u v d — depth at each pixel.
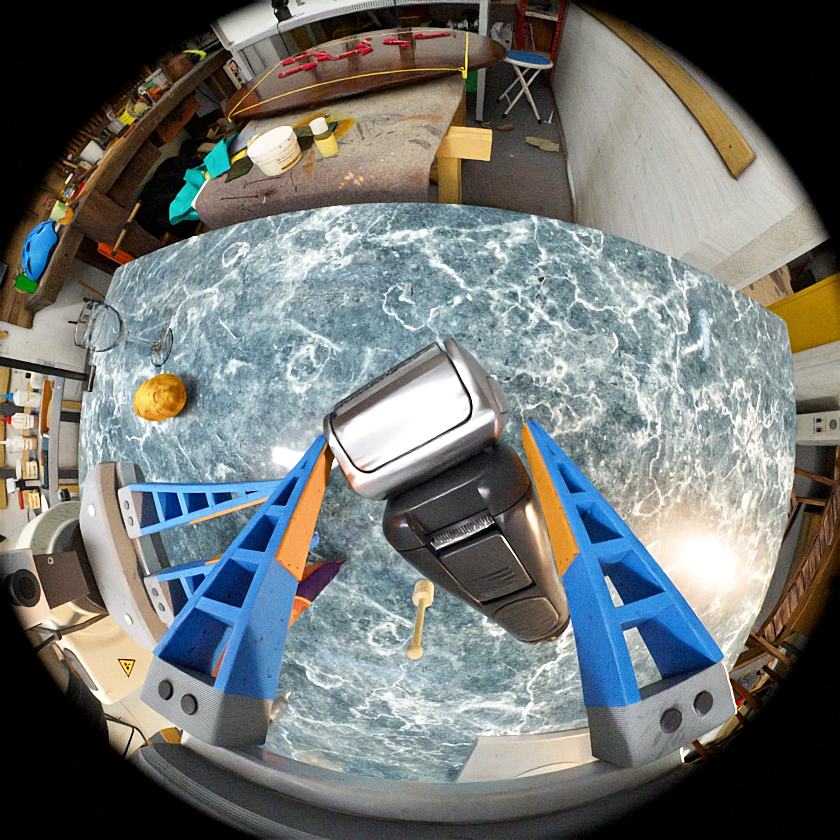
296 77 0.401
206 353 0.316
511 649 0.255
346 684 0.269
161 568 0.093
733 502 0.232
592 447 0.263
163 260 0.348
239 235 0.327
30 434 0.439
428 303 0.289
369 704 0.264
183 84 0.490
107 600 0.067
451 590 0.091
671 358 0.257
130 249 0.790
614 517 0.055
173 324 0.329
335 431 0.089
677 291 0.259
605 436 0.262
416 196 0.421
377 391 0.087
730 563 0.224
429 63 0.354
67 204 0.444
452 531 0.084
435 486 0.085
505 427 0.273
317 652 0.276
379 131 0.385
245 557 0.056
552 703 0.240
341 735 0.263
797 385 0.571
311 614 0.280
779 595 0.748
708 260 0.378
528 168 1.131
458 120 0.719
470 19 0.750
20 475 0.349
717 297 0.250
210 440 0.306
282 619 0.054
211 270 0.327
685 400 0.252
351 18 0.938
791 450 0.215
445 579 0.087
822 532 0.383
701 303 0.253
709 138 0.202
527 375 0.274
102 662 0.058
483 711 0.249
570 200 1.098
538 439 0.084
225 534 0.297
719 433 0.242
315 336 0.299
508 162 1.145
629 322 0.265
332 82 0.376
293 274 0.309
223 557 0.056
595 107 0.635
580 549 0.051
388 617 0.271
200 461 0.307
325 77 0.383
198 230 1.233
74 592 0.053
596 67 0.486
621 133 0.525
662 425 0.254
